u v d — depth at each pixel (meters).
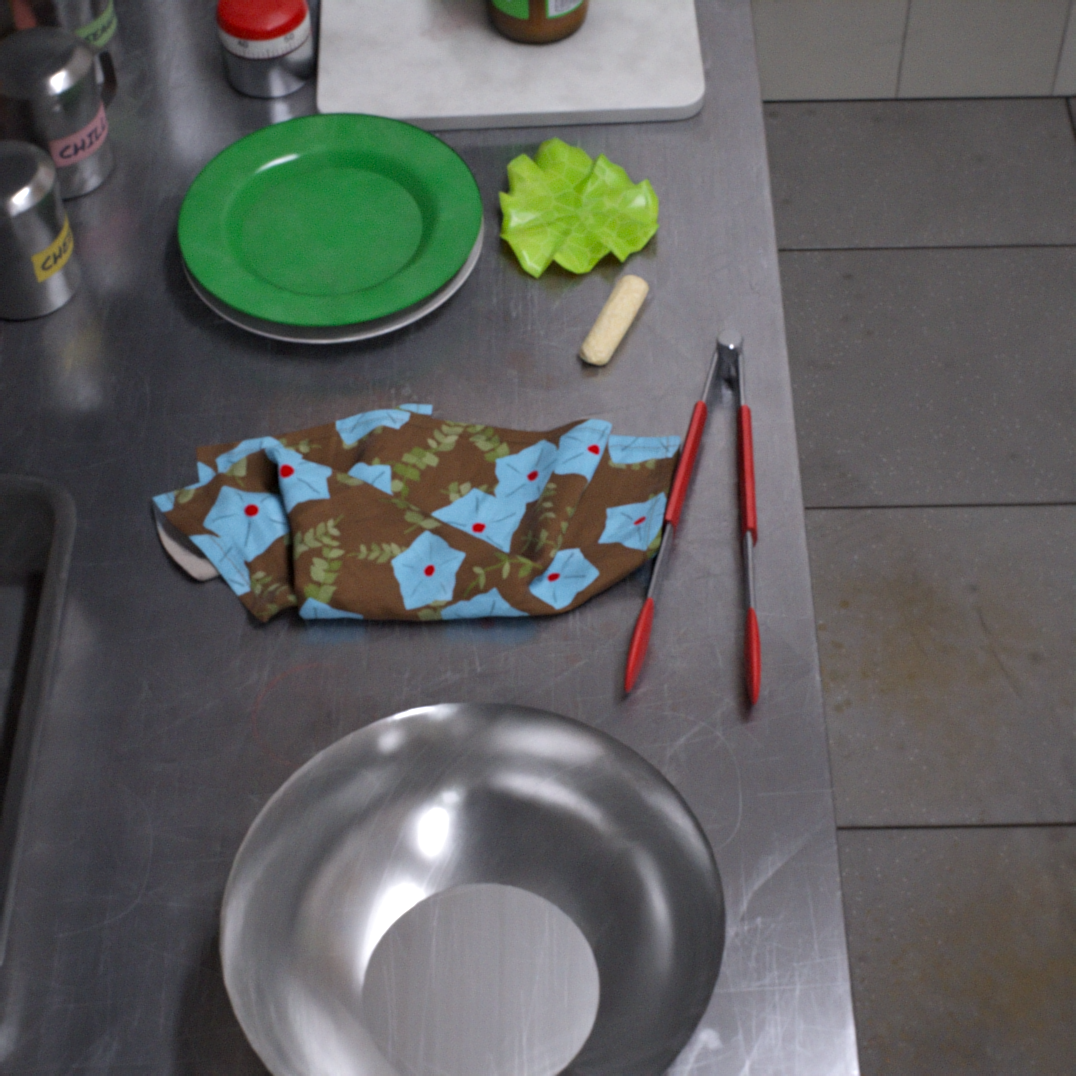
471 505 1.193
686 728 1.101
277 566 1.164
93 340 1.284
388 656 1.134
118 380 1.263
